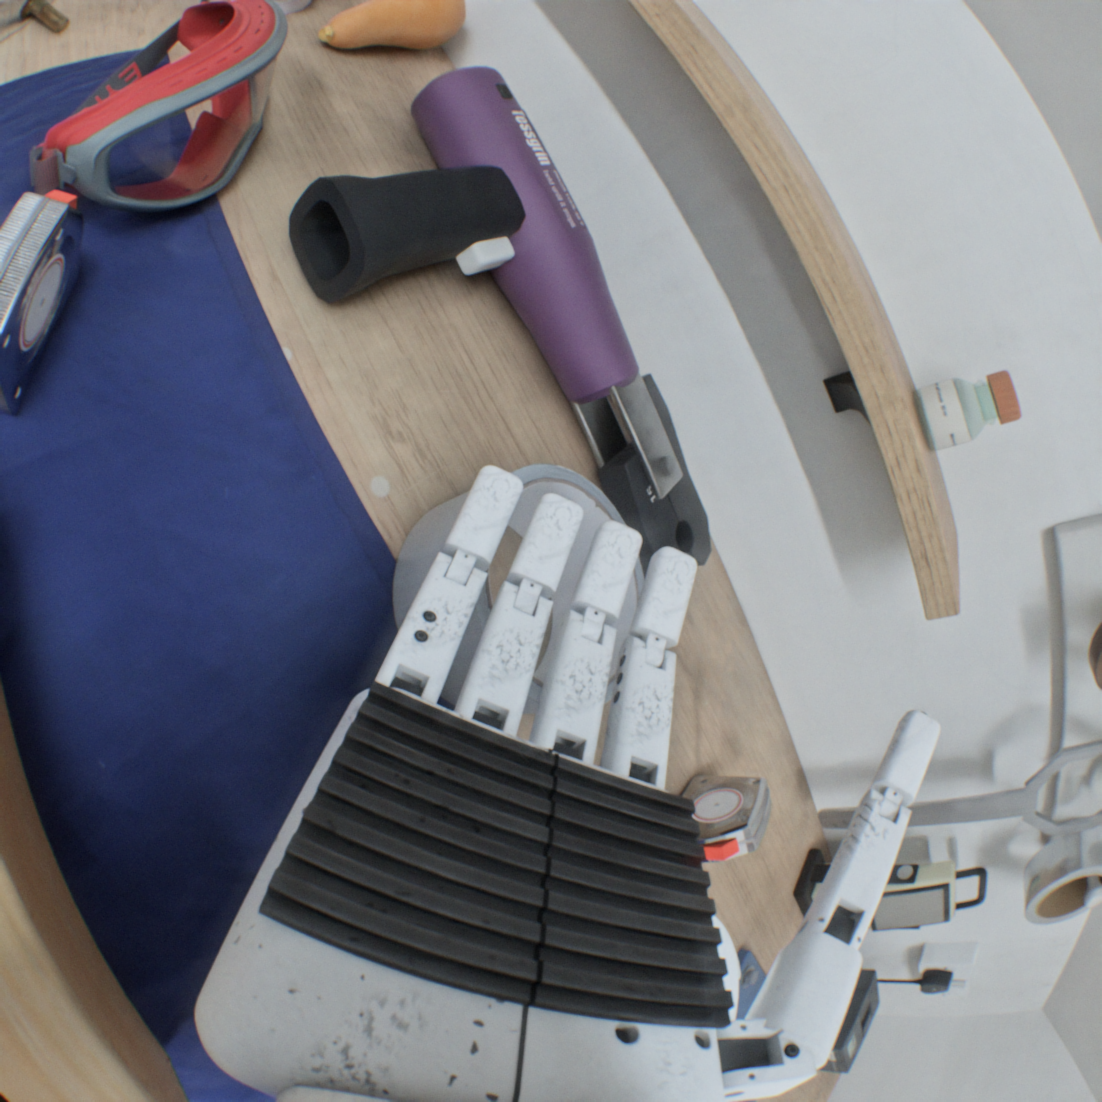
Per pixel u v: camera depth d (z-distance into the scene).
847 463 0.361
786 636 0.456
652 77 0.293
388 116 0.290
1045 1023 0.396
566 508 0.172
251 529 0.201
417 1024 0.052
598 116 0.329
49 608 0.137
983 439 0.294
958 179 0.226
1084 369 0.228
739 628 0.455
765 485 0.406
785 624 0.451
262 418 0.212
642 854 0.096
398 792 0.086
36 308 0.115
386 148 0.285
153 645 0.164
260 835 0.174
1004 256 0.232
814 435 0.366
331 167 0.254
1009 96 0.171
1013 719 0.354
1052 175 0.182
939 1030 0.552
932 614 0.272
